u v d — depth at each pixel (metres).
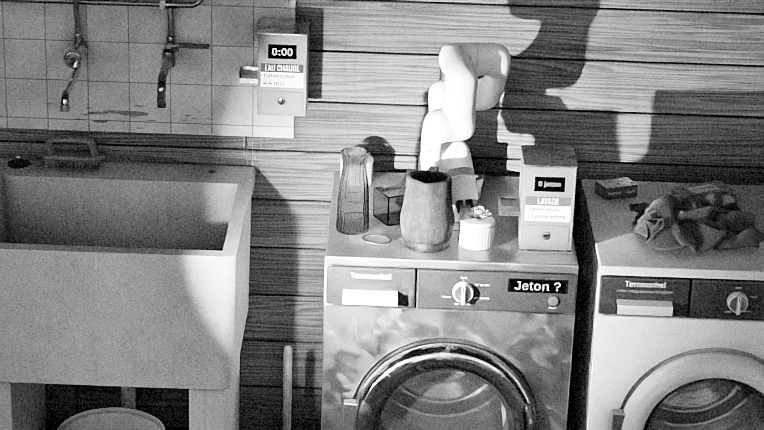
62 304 4.721
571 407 5.225
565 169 4.644
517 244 4.756
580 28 5.076
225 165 5.240
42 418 5.340
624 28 5.074
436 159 4.778
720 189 5.046
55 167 5.172
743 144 5.182
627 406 4.762
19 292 4.711
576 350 5.145
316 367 5.457
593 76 5.124
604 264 4.658
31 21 5.093
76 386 5.660
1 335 4.758
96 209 5.137
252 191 5.150
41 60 5.132
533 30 5.081
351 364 4.765
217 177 5.139
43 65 5.137
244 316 5.088
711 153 5.194
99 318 4.733
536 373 4.763
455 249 4.716
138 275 4.686
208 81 5.143
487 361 4.709
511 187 5.106
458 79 4.679
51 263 4.680
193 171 5.174
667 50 5.093
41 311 4.730
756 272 4.646
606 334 4.719
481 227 4.689
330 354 4.757
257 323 5.411
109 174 5.137
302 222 5.296
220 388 4.799
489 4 5.069
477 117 5.172
